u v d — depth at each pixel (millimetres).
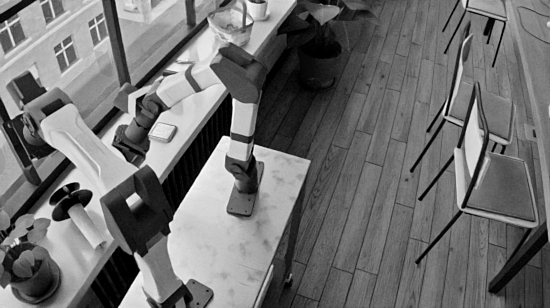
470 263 1959
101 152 606
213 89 1553
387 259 1973
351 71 3071
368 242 2040
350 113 2729
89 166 591
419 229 2103
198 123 1419
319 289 1853
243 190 1152
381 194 2260
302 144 2505
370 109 2769
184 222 1096
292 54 3189
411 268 1939
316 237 2051
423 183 2328
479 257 1984
